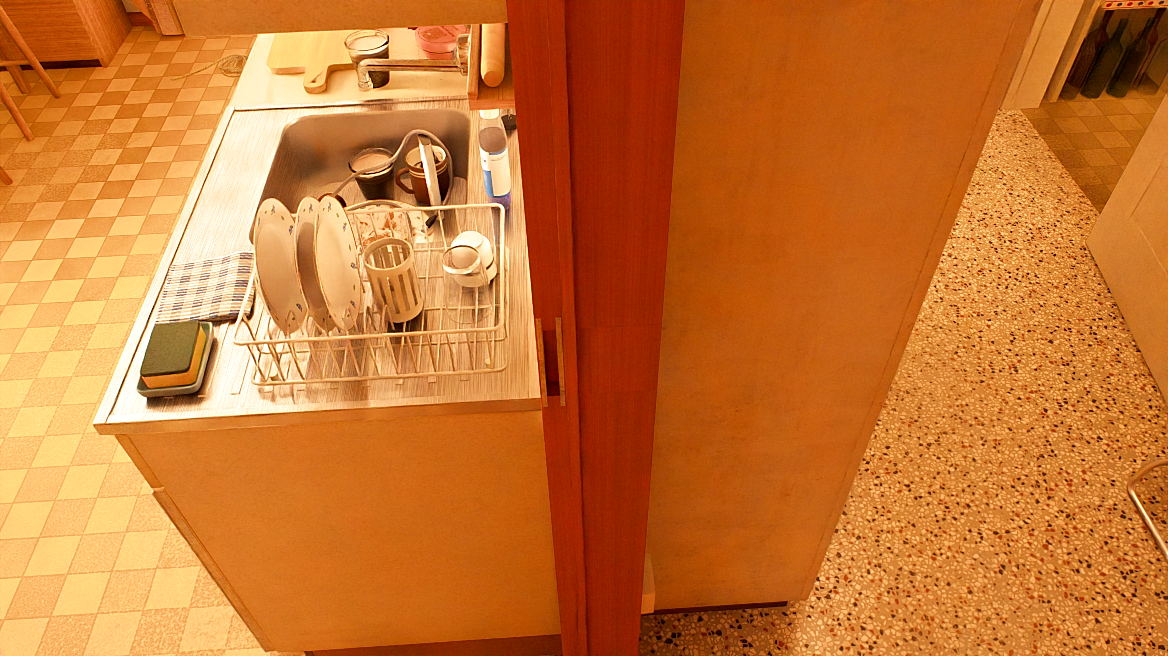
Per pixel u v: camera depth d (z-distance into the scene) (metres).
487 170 1.368
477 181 1.487
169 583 1.895
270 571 1.442
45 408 2.246
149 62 3.496
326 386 1.170
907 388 2.245
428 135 1.536
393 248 1.213
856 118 0.912
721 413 1.281
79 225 2.771
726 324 1.137
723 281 1.078
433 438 1.197
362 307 1.275
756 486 1.437
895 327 1.163
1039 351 2.327
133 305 2.509
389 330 1.241
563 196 0.801
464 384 1.168
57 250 2.687
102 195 2.880
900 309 1.137
